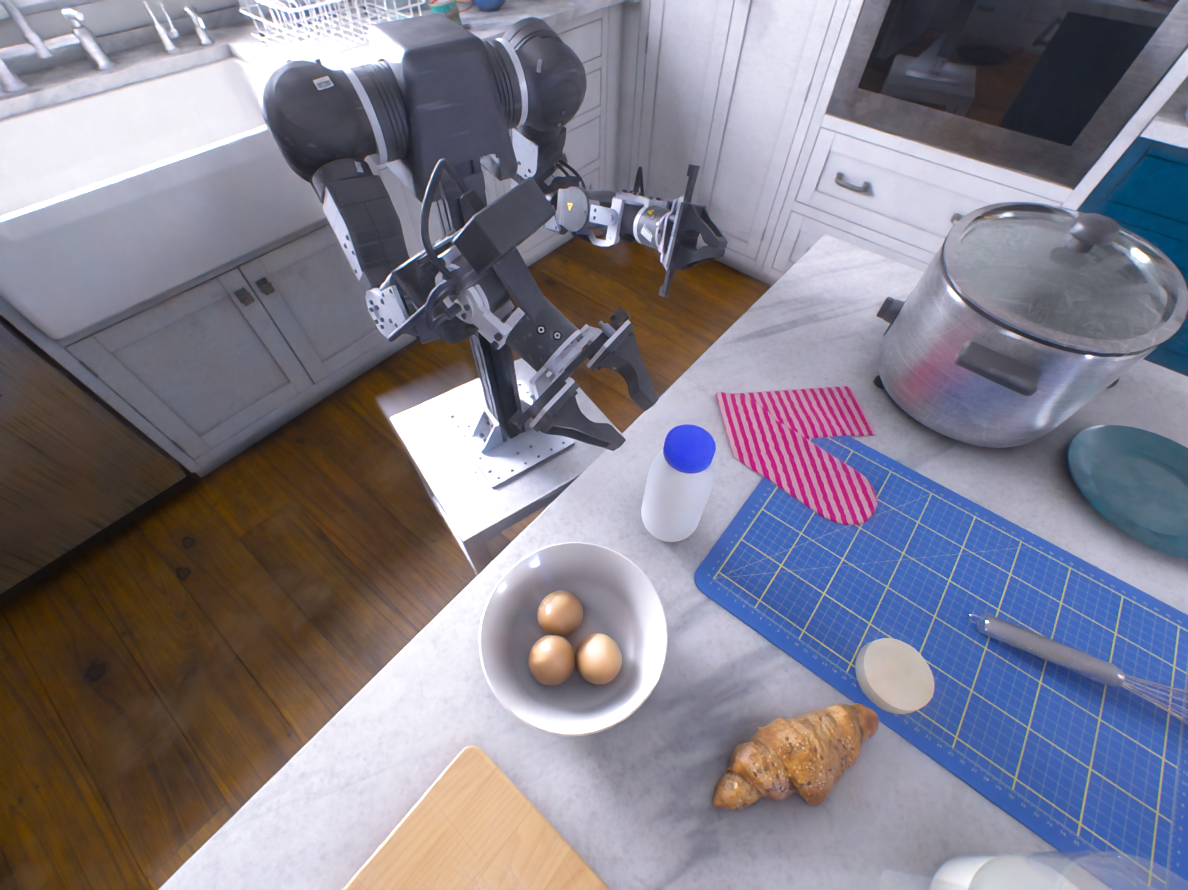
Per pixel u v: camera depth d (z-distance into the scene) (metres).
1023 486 0.616
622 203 0.751
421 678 0.480
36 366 1.138
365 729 0.454
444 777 0.416
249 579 1.476
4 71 1.199
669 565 0.550
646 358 2.034
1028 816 0.423
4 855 1.111
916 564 0.552
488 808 0.404
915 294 0.637
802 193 1.908
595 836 0.413
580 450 1.185
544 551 0.493
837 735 0.423
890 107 1.572
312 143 0.547
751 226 2.134
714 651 0.498
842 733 0.426
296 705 1.287
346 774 0.434
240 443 1.715
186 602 1.434
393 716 0.461
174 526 1.571
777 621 0.513
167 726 1.256
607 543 0.563
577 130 2.057
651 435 0.653
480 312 0.438
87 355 1.208
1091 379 0.525
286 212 1.338
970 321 0.544
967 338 0.554
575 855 0.389
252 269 1.387
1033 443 0.655
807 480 0.610
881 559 0.554
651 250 2.470
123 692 1.298
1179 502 0.601
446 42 0.563
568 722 0.420
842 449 0.641
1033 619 0.519
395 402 1.878
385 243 0.606
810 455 0.632
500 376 1.019
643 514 0.545
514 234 0.369
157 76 1.372
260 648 1.365
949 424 0.625
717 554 0.555
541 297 0.441
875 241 1.848
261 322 1.483
